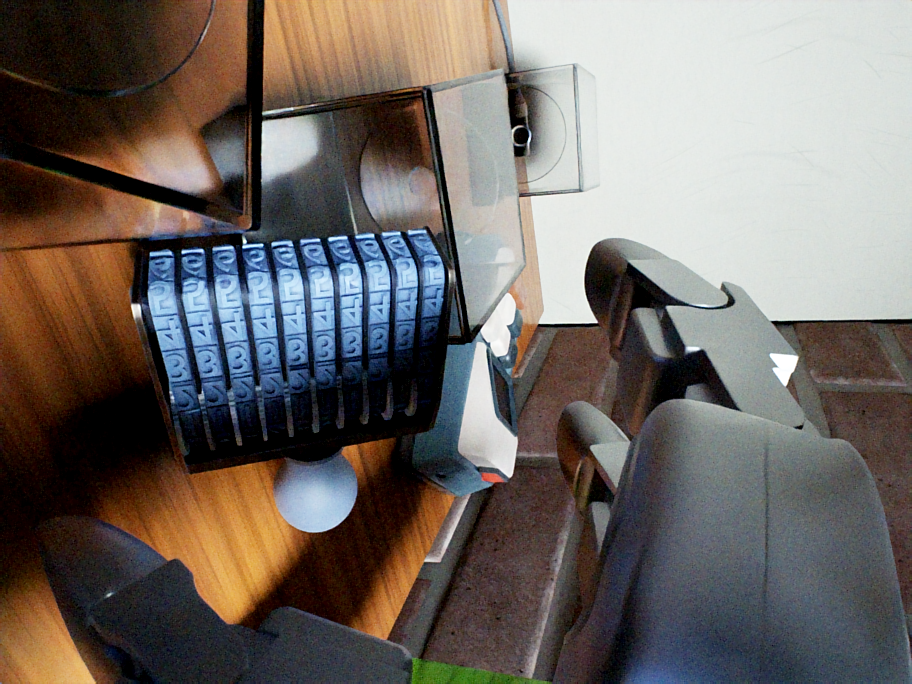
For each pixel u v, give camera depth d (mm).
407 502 334
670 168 554
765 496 80
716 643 66
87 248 157
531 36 538
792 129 511
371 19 296
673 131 539
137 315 136
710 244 575
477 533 406
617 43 521
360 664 88
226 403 163
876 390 474
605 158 567
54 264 149
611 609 73
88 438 158
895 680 63
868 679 63
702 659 65
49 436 148
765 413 99
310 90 249
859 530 76
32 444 144
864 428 435
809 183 526
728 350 118
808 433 91
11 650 139
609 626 72
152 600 94
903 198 510
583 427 195
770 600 68
